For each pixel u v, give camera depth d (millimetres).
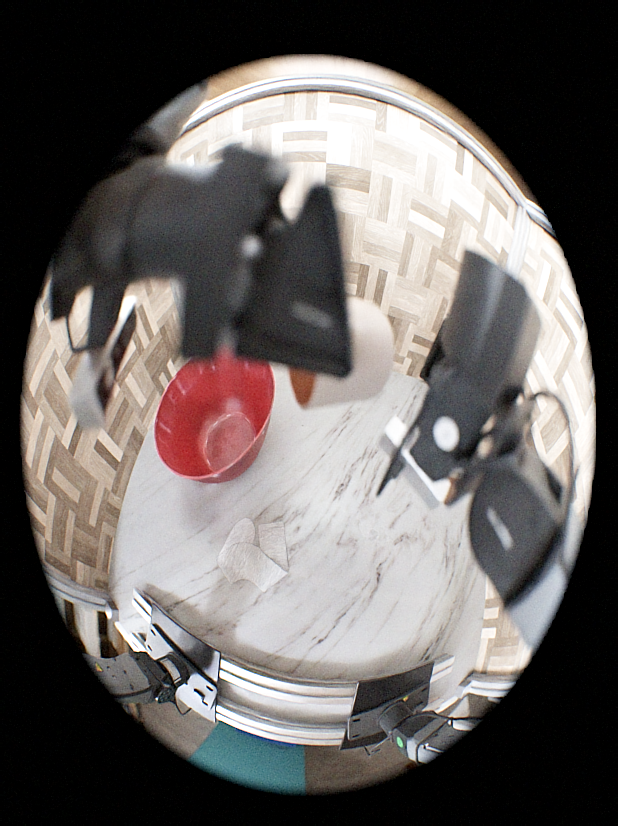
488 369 60
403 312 458
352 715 130
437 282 359
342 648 245
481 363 65
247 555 330
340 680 201
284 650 242
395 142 138
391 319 485
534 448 185
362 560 336
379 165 200
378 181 232
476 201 139
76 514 136
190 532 339
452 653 182
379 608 284
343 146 184
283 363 98
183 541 326
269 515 378
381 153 174
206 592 282
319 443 466
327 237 58
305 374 188
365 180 239
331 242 57
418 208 245
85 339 159
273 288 67
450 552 324
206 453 430
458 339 77
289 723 135
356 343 122
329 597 301
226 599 282
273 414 502
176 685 97
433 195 202
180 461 333
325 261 65
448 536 345
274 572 311
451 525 357
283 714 154
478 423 79
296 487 411
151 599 231
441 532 352
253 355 87
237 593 292
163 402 330
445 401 97
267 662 224
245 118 115
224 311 56
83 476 183
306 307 79
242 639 244
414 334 494
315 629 268
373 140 153
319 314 84
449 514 372
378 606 286
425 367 189
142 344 380
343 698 162
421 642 226
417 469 159
